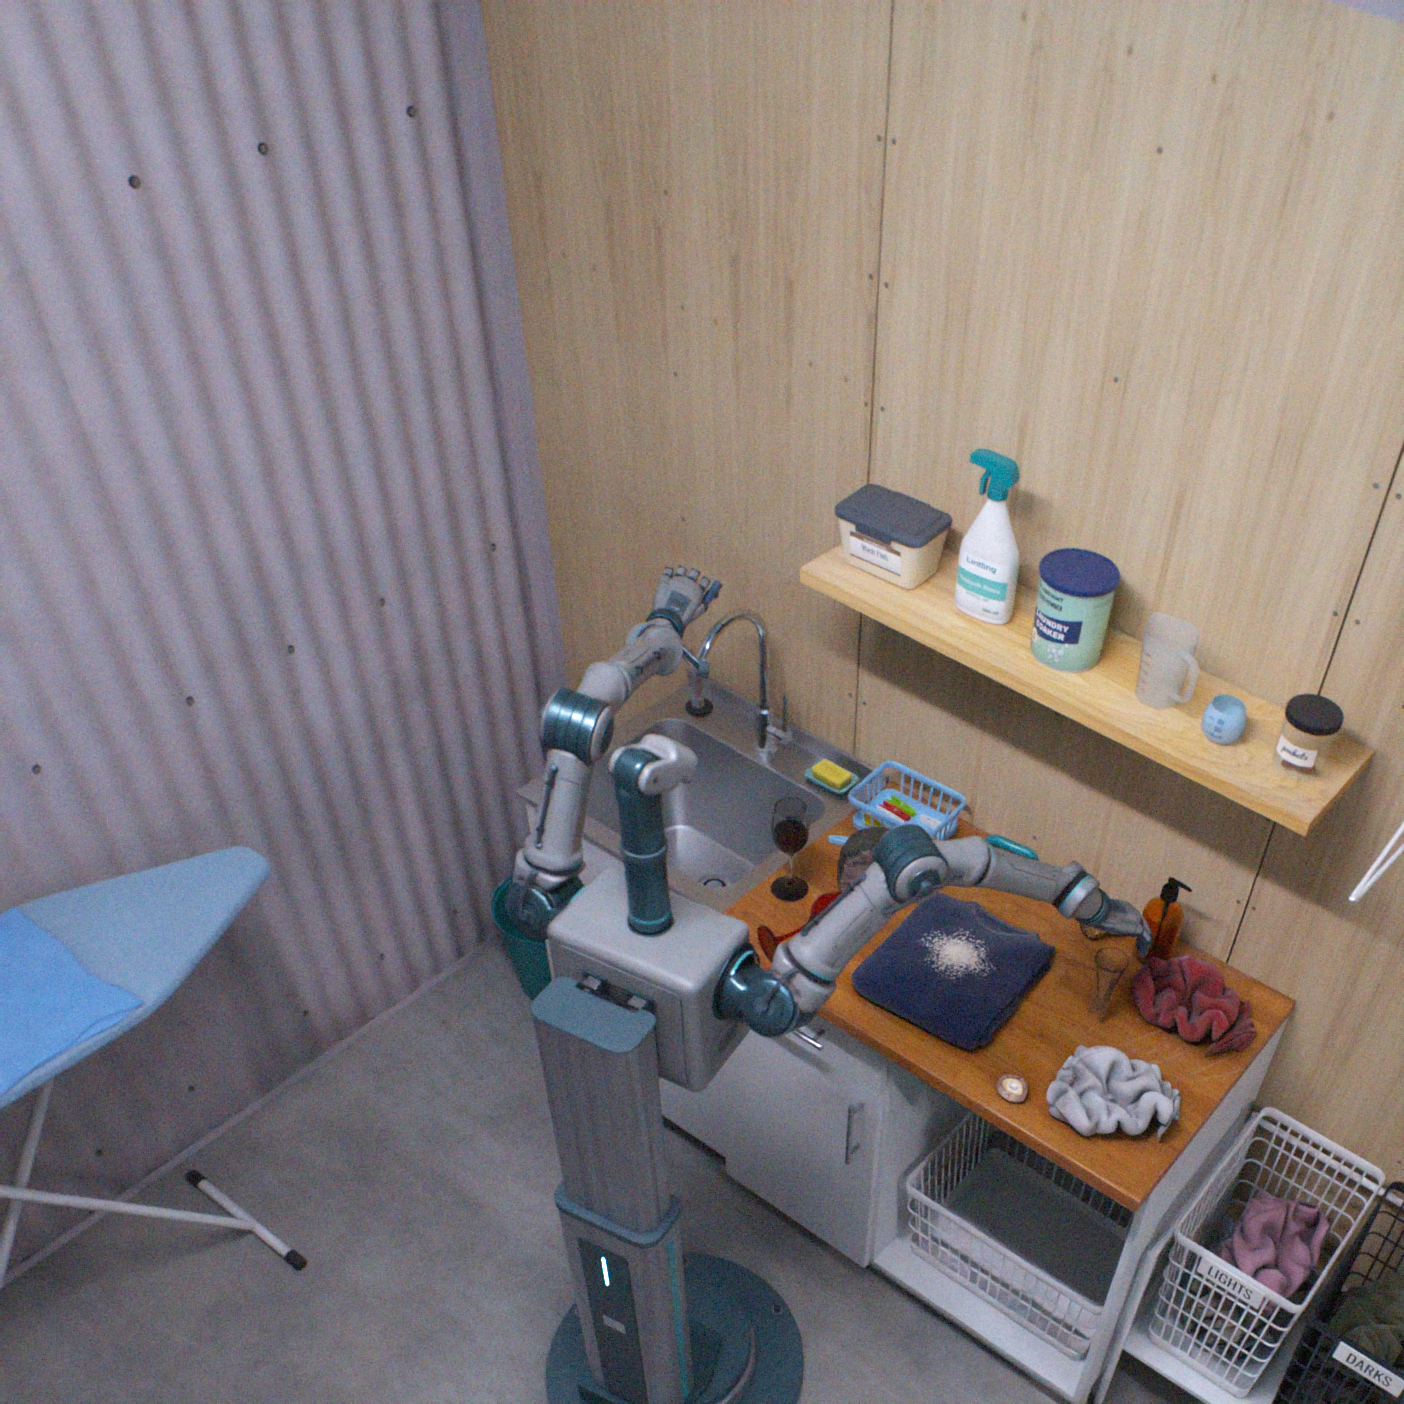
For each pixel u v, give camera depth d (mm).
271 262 2400
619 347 2703
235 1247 3104
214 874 2611
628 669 2151
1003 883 2123
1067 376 2191
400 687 3097
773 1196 3179
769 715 2952
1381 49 1697
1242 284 1955
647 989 2049
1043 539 2395
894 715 2855
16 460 2218
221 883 2598
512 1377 2976
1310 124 1789
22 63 1976
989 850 2089
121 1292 3005
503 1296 3097
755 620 2762
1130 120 1914
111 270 2190
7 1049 2301
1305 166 1821
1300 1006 2676
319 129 2358
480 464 2978
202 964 3006
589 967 2074
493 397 2906
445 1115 3394
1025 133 2007
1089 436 2230
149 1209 2835
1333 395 1971
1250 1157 3012
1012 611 2378
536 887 2142
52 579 2363
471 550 3066
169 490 2448
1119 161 1954
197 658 2639
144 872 2595
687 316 2561
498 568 3161
